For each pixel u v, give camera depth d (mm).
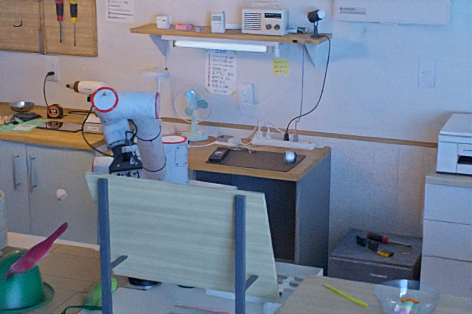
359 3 3954
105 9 4514
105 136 2874
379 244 4121
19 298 2605
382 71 4109
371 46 4099
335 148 4270
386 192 4235
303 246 4029
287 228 4422
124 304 2650
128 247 2364
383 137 4180
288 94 4289
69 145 4159
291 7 4184
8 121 4393
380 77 4118
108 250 2280
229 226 2199
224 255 2263
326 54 4180
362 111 4185
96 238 4247
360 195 4283
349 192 4299
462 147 3636
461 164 3655
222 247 2249
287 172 3886
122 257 2370
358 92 4170
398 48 4059
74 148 4171
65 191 4244
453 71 4000
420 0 3862
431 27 3988
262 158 4069
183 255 2312
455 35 3960
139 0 4439
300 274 2811
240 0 4261
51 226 4319
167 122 4542
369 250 4052
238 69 4346
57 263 2929
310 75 4230
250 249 2221
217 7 4309
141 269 2397
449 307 2159
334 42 4153
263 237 2183
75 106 4706
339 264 3984
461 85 4002
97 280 2804
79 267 2899
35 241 3118
